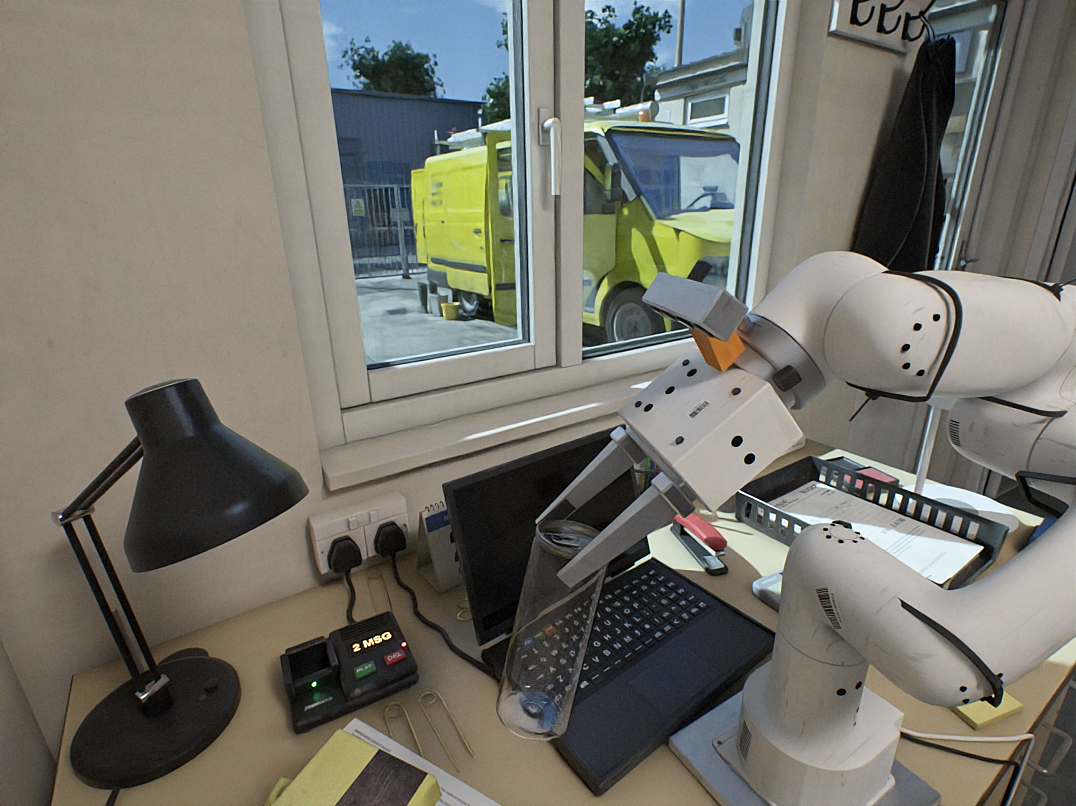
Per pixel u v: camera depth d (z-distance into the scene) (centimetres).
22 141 56.6
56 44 56.1
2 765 60.1
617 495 86.9
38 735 71.0
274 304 74.0
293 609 83.2
